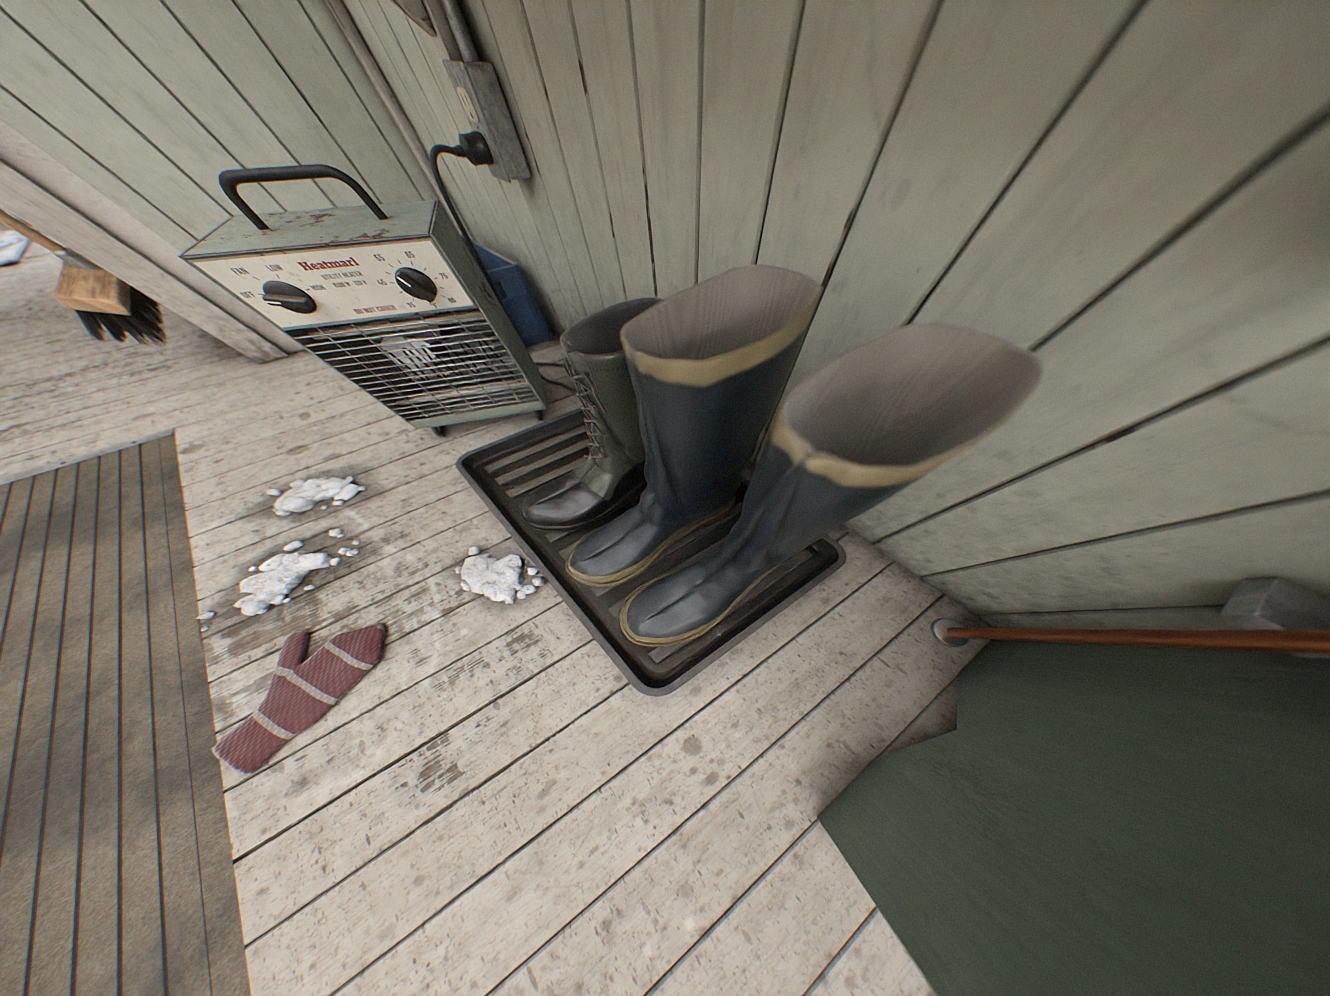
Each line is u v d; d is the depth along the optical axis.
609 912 0.289
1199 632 0.210
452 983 0.269
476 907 0.292
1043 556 0.304
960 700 0.347
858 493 0.150
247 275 0.342
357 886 0.300
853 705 0.375
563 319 0.752
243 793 0.338
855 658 0.403
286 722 0.364
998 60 0.149
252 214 0.345
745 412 0.232
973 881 0.199
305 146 0.587
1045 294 0.189
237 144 0.551
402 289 0.383
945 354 0.170
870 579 0.462
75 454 0.616
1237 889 0.141
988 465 0.282
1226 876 0.146
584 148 0.358
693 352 0.253
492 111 0.392
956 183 0.184
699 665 0.373
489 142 0.416
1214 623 0.243
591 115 0.325
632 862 0.307
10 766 0.349
